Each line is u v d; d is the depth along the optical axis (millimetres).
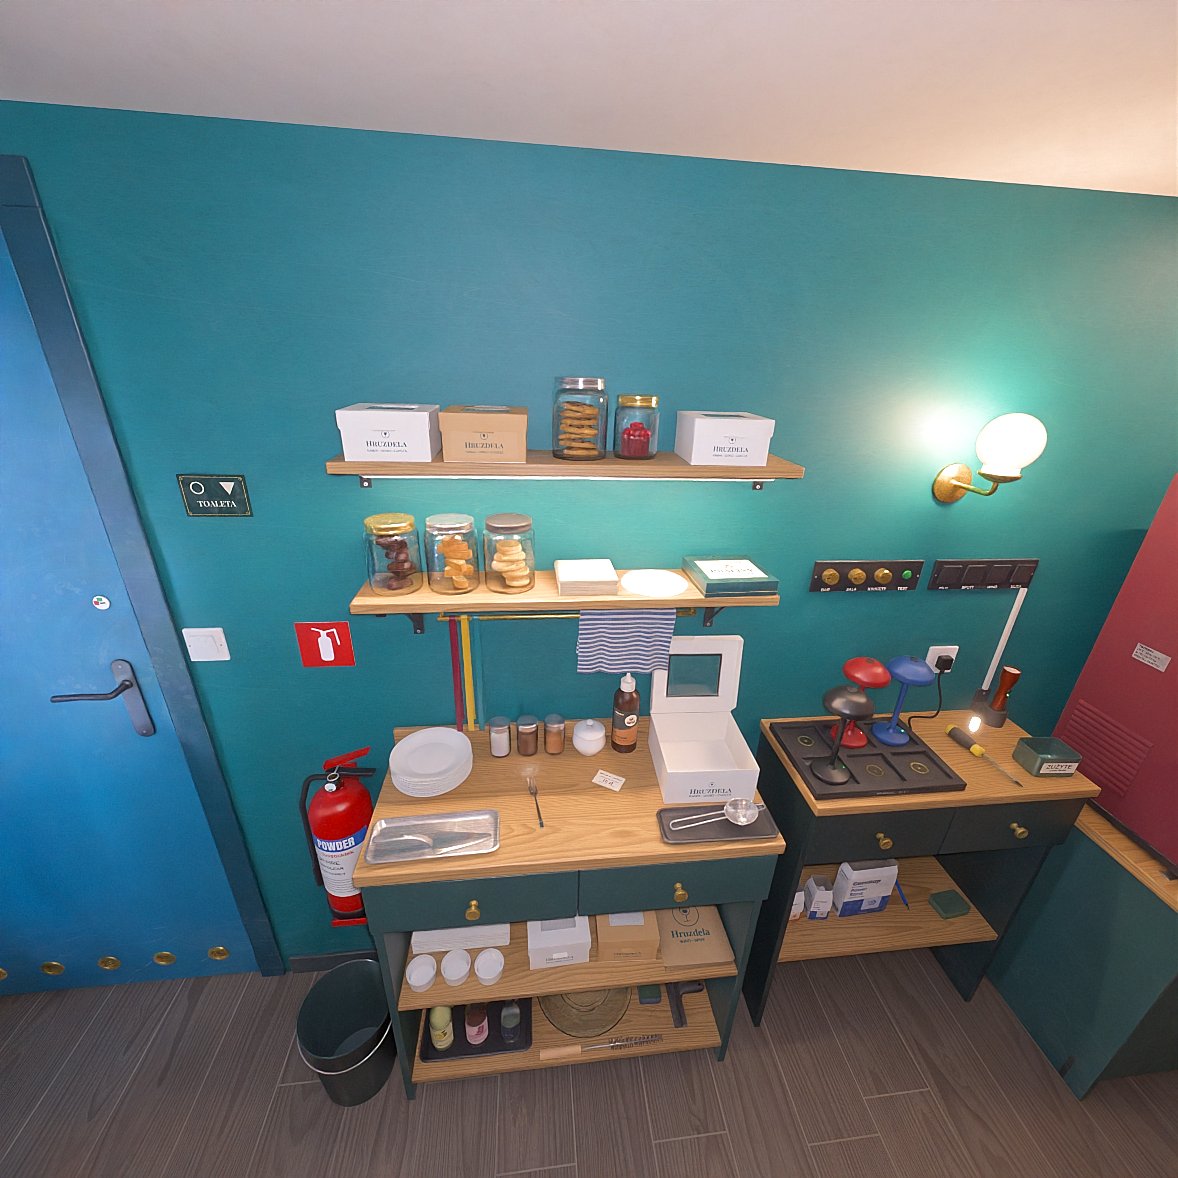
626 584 1173
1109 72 646
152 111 851
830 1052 1552
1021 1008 1636
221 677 1266
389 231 953
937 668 1479
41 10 599
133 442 1043
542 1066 1422
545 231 980
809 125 817
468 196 946
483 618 1195
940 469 1262
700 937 1401
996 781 1308
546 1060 1426
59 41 660
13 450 1027
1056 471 1299
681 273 1033
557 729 1337
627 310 1049
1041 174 984
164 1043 1520
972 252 1078
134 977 1641
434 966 1306
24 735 1271
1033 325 1151
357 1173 1293
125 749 1318
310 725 1348
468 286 1001
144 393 1011
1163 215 1091
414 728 1374
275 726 1337
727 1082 1480
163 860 1471
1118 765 1391
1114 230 1092
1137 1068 1422
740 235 1019
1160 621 1293
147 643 1198
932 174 1004
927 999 1691
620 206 978
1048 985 1549
